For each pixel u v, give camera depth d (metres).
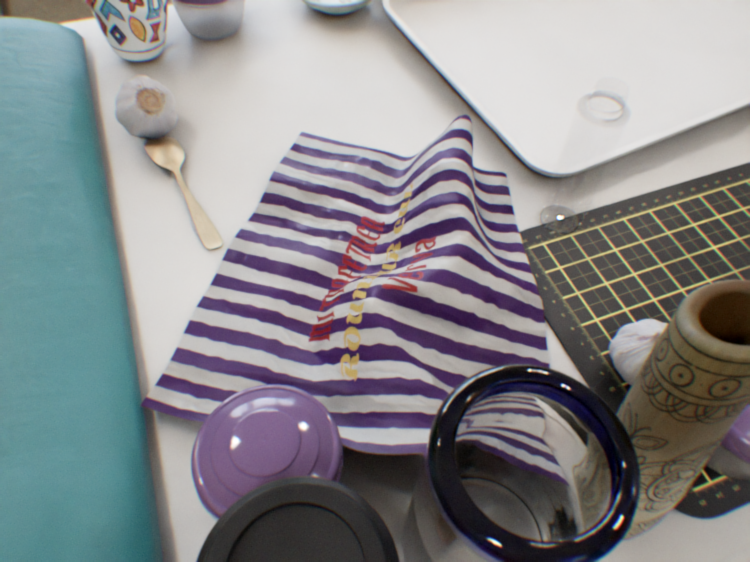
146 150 0.549
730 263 0.494
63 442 0.357
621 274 0.484
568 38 0.665
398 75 0.623
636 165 0.559
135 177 0.530
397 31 0.667
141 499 0.354
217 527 0.264
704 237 0.509
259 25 0.665
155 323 0.447
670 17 0.695
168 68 0.617
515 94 0.607
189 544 0.362
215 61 0.626
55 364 0.391
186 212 0.509
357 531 0.257
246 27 0.662
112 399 0.388
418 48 0.620
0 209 0.459
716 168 0.560
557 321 0.457
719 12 0.703
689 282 0.482
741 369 0.237
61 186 0.483
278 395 0.347
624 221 0.516
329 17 0.678
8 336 0.400
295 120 0.579
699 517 0.379
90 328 0.416
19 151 0.493
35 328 0.405
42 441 0.355
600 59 0.645
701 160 0.566
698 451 0.275
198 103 0.588
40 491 0.334
